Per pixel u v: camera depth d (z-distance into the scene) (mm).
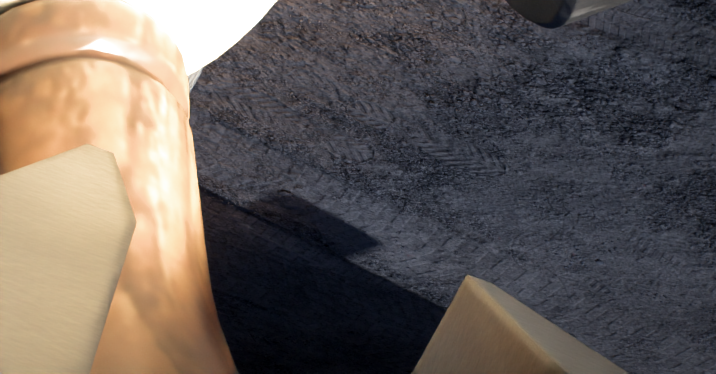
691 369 3179
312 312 3503
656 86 2286
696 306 2910
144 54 119
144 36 120
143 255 106
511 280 3041
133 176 110
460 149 2629
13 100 114
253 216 3125
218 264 3409
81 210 75
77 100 113
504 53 2327
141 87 116
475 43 2326
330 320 3515
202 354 101
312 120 2690
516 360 87
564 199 2683
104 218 76
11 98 114
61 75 114
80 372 53
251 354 3885
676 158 2452
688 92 2275
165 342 100
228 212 3143
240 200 3075
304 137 2755
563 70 2321
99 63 115
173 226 109
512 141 2556
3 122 113
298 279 3352
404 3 2285
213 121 2800
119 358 97
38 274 62
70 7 118
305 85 2588
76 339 56
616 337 3142
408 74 2462
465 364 94
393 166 2757
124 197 82
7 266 61
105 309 61
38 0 119
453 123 2559
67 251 67
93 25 117
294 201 3004
